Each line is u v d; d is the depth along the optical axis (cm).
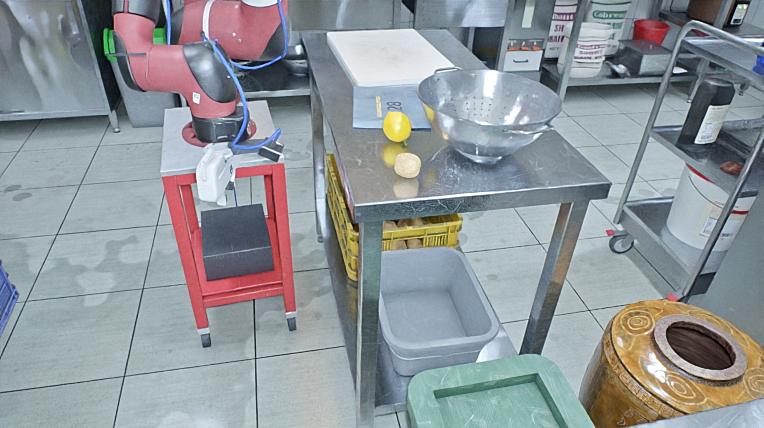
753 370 114.2
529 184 99.7
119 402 153.5
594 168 105.8
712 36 176.2
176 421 149.1
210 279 165.4
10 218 224.8
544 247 222.4
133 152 276.3
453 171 102.6
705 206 180.2
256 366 166.3
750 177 166.8
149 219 228.1
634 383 112.8
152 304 186.5
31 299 186.0
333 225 192.6
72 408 151.0
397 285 162.2
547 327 126.8
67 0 248.6
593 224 237.7
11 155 269.2
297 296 192.8
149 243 214.6
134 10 91.4
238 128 98.5
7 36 251.5
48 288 190.9
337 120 119.7
